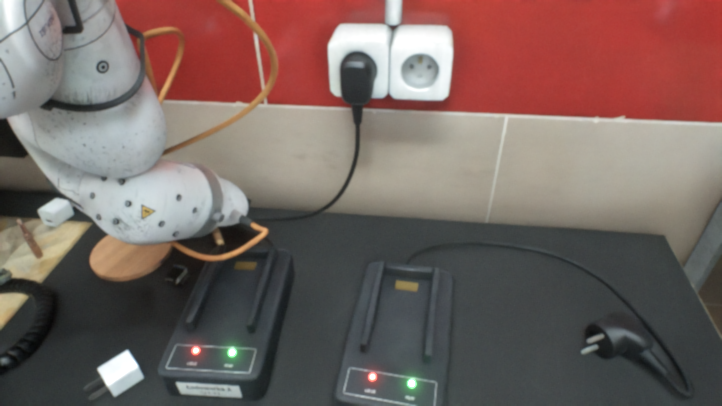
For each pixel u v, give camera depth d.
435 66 0.516
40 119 0.316
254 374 0.443
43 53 0.208
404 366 0.445
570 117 0.570
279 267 0.549
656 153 0.584
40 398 0.471
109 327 0.537
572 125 0.576
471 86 0.563
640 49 0.513
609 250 0.616
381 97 0.530
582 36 0.513
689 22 0.491
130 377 0.469
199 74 0.600
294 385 0.476
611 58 0.522
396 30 0.523
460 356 0.498
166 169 0.421
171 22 0.563
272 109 0.617
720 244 0.605
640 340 0.469
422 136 0.612
